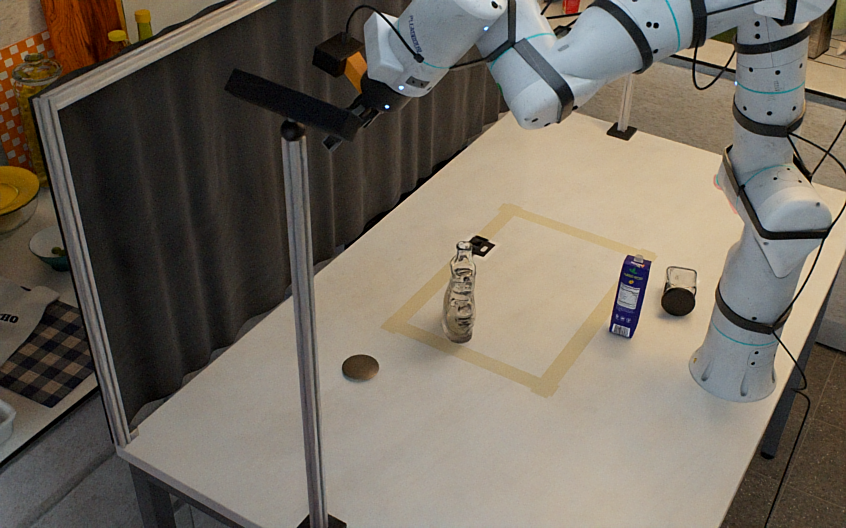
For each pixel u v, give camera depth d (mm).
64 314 1847
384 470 1595
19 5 2102
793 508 2645
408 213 2198
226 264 1750
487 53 1315
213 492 1550
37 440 1663
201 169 1599
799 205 1495
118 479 1871
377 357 1813
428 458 1617
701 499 1557
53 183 1317
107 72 1313
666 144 2475
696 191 2299
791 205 1495
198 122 1553
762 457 2793
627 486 1577
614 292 1983
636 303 1826
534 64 1272
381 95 1378
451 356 1820
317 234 2000
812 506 2651
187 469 1587
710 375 1751
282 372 1776
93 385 1699
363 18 1876
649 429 1679
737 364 1709
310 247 1172
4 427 1567
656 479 1590
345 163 1984
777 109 1486
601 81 1302
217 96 1588
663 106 2979
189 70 1496
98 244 1464
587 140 2482
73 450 1729
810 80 2735
